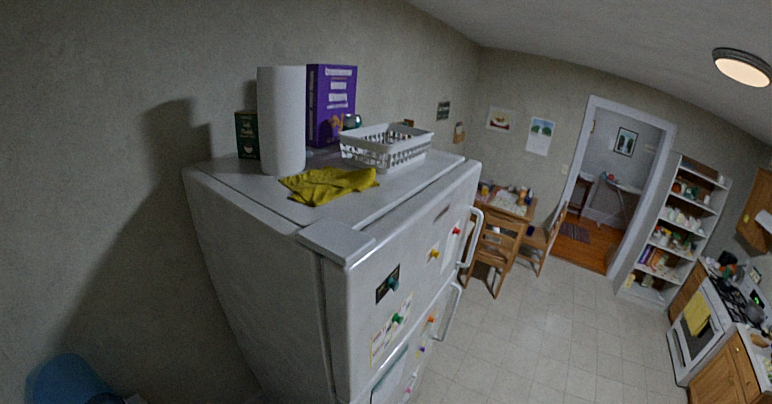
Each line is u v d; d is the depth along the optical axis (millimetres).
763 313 830
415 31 1674
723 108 1233
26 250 323
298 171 721
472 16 1623
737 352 863
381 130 966
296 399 910
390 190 666
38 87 277
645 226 2408
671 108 1955
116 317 624
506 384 1775
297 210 540
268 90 591
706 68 782
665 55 981
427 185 756
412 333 891
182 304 877
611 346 2004
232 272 698
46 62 273
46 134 339
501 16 1467
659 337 1991
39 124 312
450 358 2005
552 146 2933
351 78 949
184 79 670
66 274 453
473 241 1053
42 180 355
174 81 643
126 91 521
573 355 1971
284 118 631
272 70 569
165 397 823
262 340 795
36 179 337
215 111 809
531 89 2831
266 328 712
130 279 668
